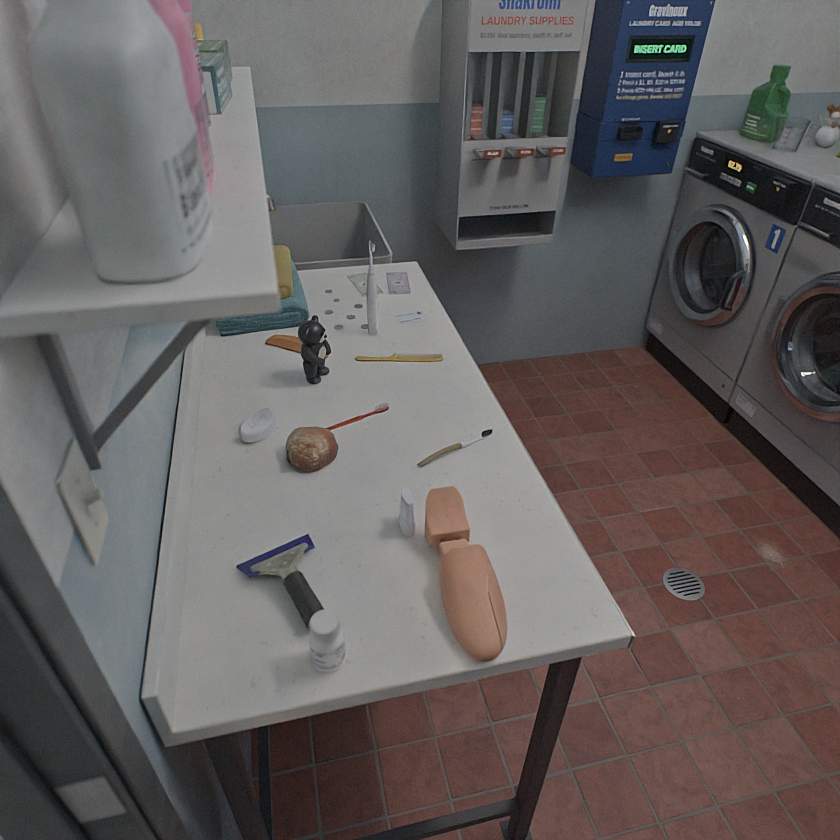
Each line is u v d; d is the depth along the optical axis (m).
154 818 0.701
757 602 1.988
